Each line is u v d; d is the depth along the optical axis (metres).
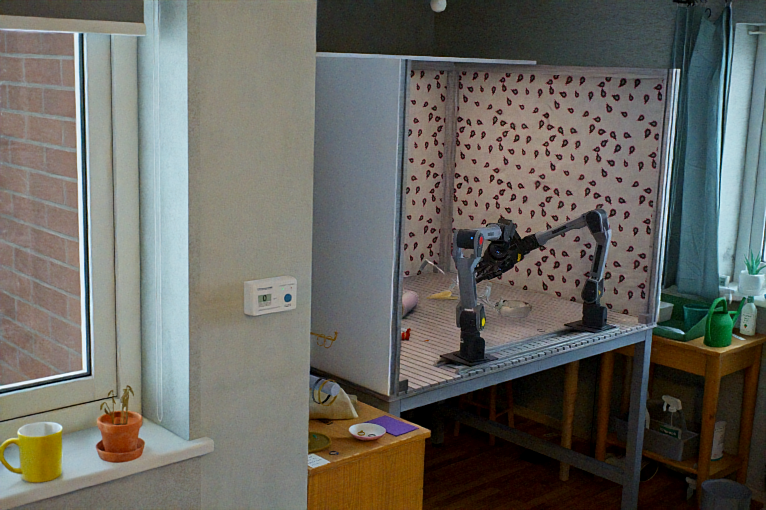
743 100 4.338
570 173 4.127
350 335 3.019
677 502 4.298
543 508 4.196
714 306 3.968
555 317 3.913
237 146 2.100
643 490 4.409
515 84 4.292
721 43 4.097
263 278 2.203
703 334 4.145
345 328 3.033
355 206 2.939
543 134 4.209
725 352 3.952
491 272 3.722
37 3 1.883
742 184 4.455
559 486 4.422
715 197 4.155
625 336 3.773
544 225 4.256
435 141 4.548
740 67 4.274
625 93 3.892
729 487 3.957
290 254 2.245
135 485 2.064
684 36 4.228
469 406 5.035
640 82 3.837
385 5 5.222
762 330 4.248
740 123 4.353
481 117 4.455
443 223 4.651
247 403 2.230
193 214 2.053
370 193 2.883
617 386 4.832
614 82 3.924
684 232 4.283
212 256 2.102
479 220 4.529
